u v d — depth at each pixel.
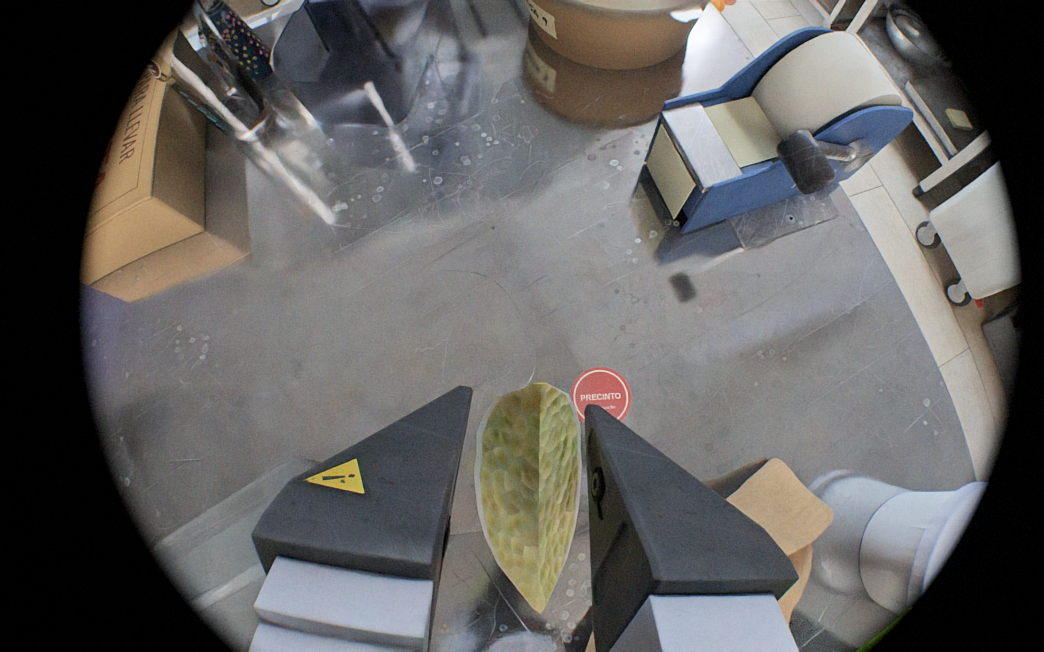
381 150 0.316
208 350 0.272
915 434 0.255
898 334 0.275
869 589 0.222
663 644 0.052
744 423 0.259
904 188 1.311
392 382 0.267
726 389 0.265
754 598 0.060
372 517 0.058
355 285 0.285
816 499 0.223
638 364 0.270
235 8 1.589
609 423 0.106
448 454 0.079
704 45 0.347
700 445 0.256
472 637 0.225
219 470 0.250
